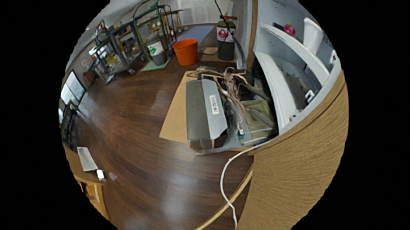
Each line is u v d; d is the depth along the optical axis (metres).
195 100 0.411
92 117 0.792
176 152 0.534
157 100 0.753
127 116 0.704
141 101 0.772
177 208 0.339
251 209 0.192
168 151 0.539
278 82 0.364
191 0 1.819
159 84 0.857
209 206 0.347
